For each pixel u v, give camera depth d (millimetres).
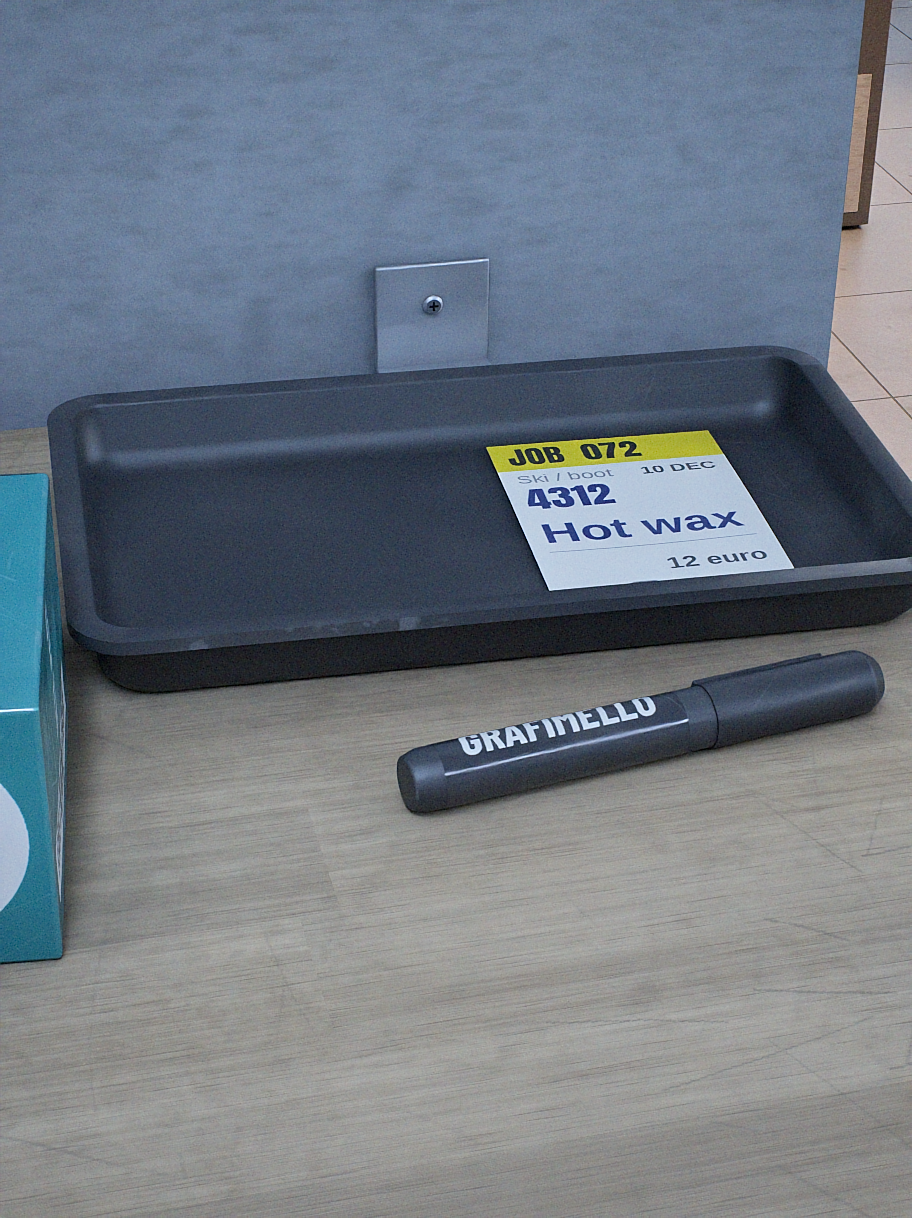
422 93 762
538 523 706
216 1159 484
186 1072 506
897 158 3563
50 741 539
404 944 544
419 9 748
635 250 811
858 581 644
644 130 788
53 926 532
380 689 637
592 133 784
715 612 648
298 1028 518
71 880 563
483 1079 505
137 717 623
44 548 561
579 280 811
